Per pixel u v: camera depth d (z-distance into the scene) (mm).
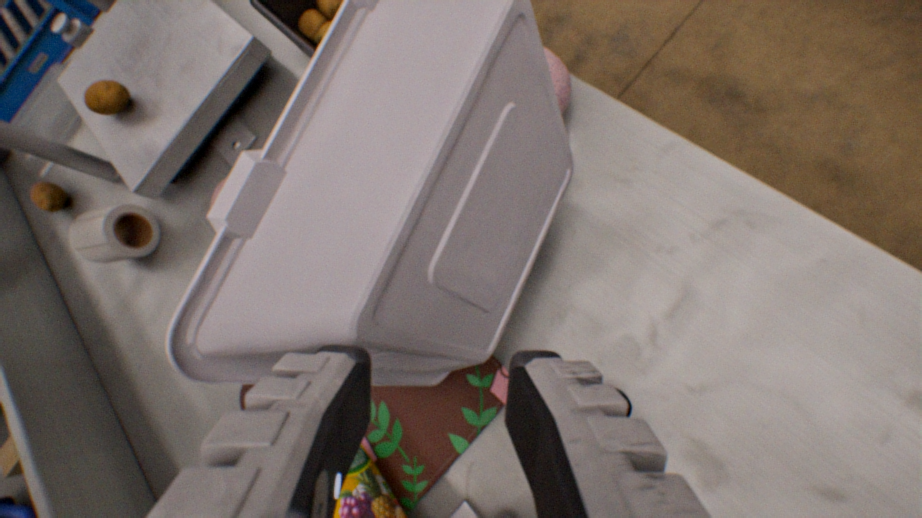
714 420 300
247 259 136
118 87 509
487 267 221
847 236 297
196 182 547
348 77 144
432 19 150
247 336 136
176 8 546
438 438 361
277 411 75
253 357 149
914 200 970
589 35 1343
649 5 1295
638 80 1256
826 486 272
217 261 133
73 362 521
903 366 272
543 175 245
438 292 187
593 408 82
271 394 81
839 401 279
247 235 135
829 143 1052
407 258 157
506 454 344
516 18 165
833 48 1095
